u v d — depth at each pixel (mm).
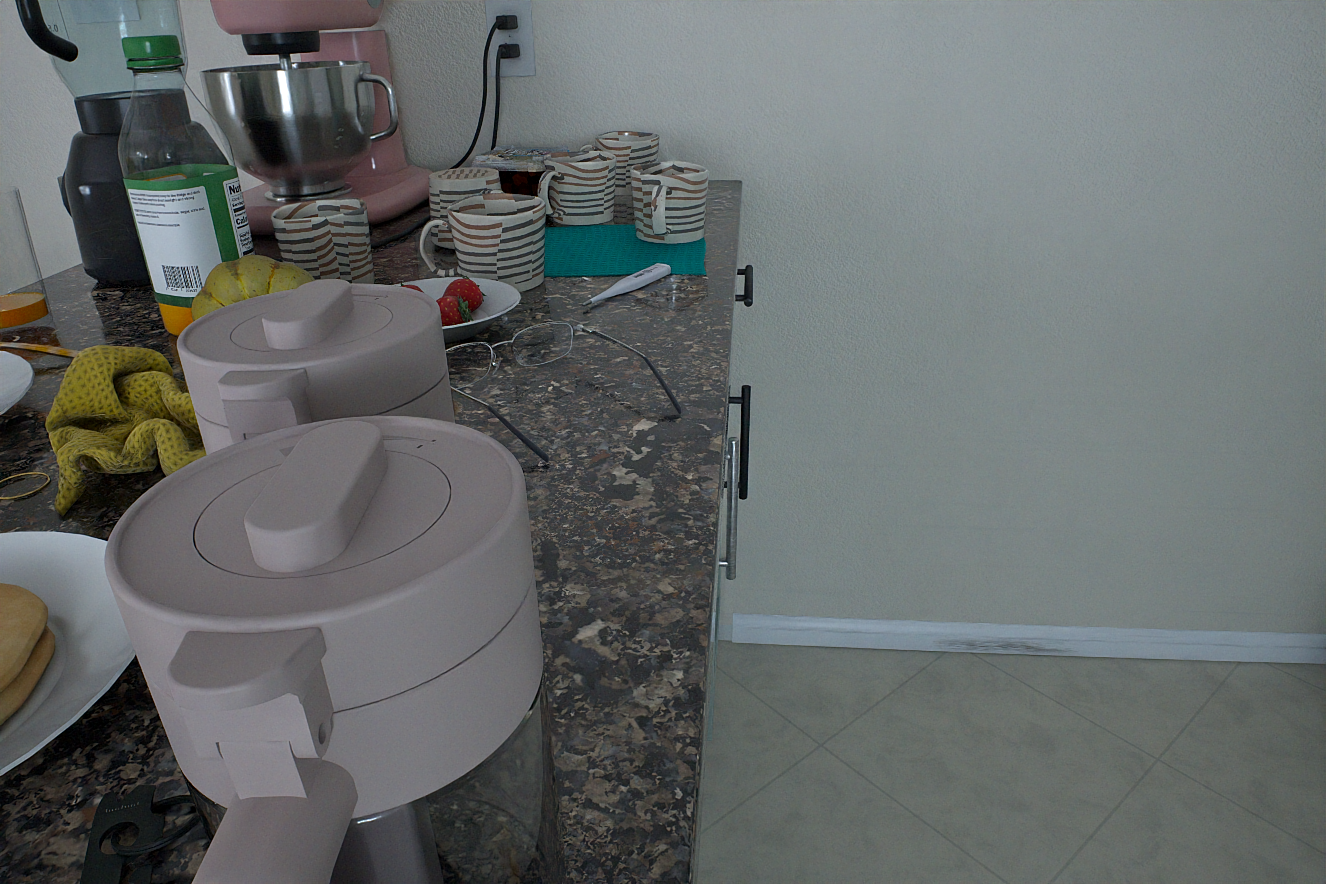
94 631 363
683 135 1331
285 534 165
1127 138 1271
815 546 1641
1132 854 1289
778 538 1641
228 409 259
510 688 191
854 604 1692
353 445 197
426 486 198
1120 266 1356
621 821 288
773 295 1431
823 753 1489
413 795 178
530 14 1268
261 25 974
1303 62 1200
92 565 396
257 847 148
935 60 1250
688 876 270
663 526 453
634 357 669
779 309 1441
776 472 1578
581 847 279
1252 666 1651
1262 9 1176
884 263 1390
